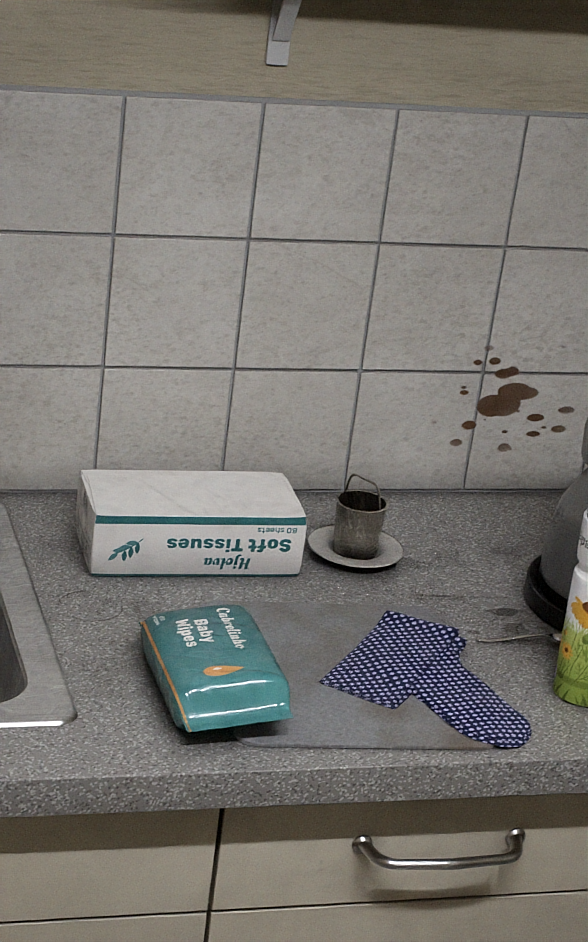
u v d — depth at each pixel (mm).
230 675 1973
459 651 2175
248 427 2430
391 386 2448
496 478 2544
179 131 2236
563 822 2113
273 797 1961
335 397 2438
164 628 2054
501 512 2505
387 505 2321
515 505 2527
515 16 2270
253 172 2278
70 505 2389
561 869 2143
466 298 2415
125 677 2064
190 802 1941
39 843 1972
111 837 1988
